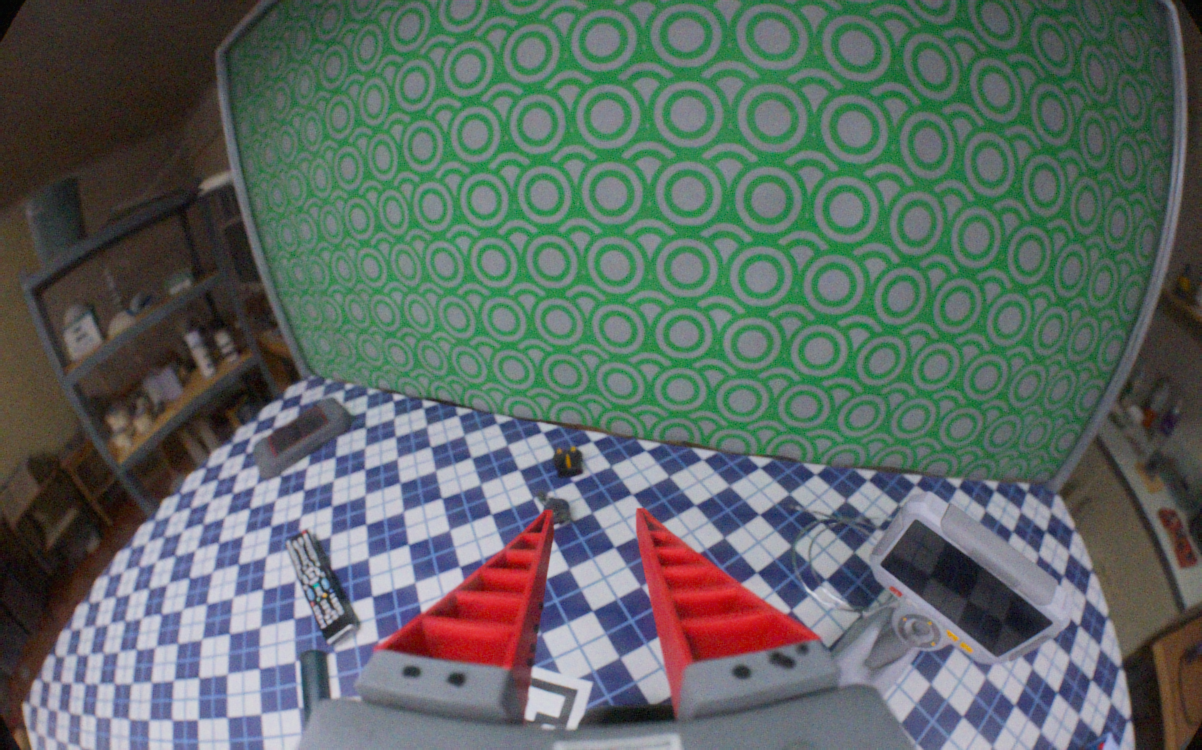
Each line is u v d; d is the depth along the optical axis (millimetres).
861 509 484
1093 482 521
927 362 432
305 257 680
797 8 264
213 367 1048
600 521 519
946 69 235
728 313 490
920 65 245
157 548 395
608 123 400
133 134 1047
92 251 554
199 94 1242
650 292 509
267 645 322
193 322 2001
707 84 348
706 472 581
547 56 372
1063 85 153
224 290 2426
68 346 465
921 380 448
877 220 361
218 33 779
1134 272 197
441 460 631
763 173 381
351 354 791
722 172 398
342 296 707
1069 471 371
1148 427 437
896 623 237
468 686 66
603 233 482
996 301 345
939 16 201
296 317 797
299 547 443
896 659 253
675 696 80
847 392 488
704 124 375
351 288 687
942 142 285
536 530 162
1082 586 242
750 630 91
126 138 1013
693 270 480
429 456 640
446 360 704
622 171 430
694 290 495
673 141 396
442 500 557
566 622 398
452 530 510
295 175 563
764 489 542
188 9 474
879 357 448
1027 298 317
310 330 805
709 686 66
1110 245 214
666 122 385
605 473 595
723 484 558
